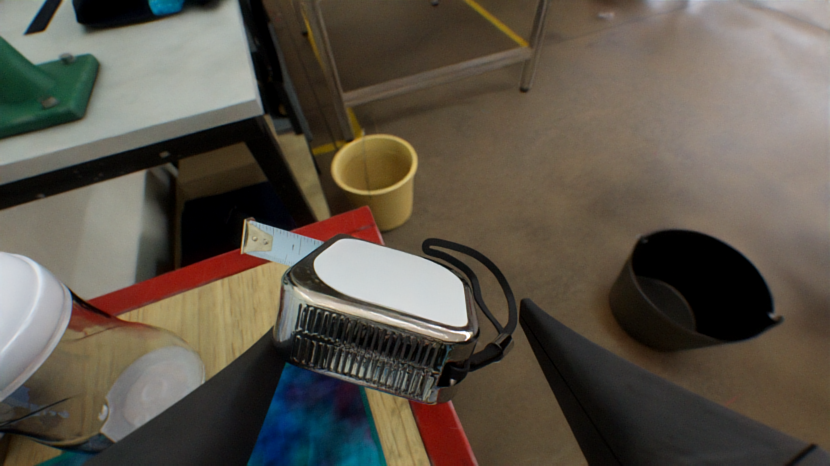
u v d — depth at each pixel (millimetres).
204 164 988
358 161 1190
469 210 1275
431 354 88
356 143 1139
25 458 190
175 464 62
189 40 393
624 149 1425
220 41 388
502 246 1174
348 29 2203
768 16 2031
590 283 1077
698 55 1819
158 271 906
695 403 66
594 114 1571
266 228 140
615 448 65
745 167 1333
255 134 356
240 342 223
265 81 1692
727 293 902
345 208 1310
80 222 709
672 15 2098
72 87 317
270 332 106
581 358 82
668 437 59
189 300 242
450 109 1647
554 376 93
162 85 338
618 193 1287
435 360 89
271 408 198
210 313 236
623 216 1223
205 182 971
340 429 189
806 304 1004
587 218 1226
